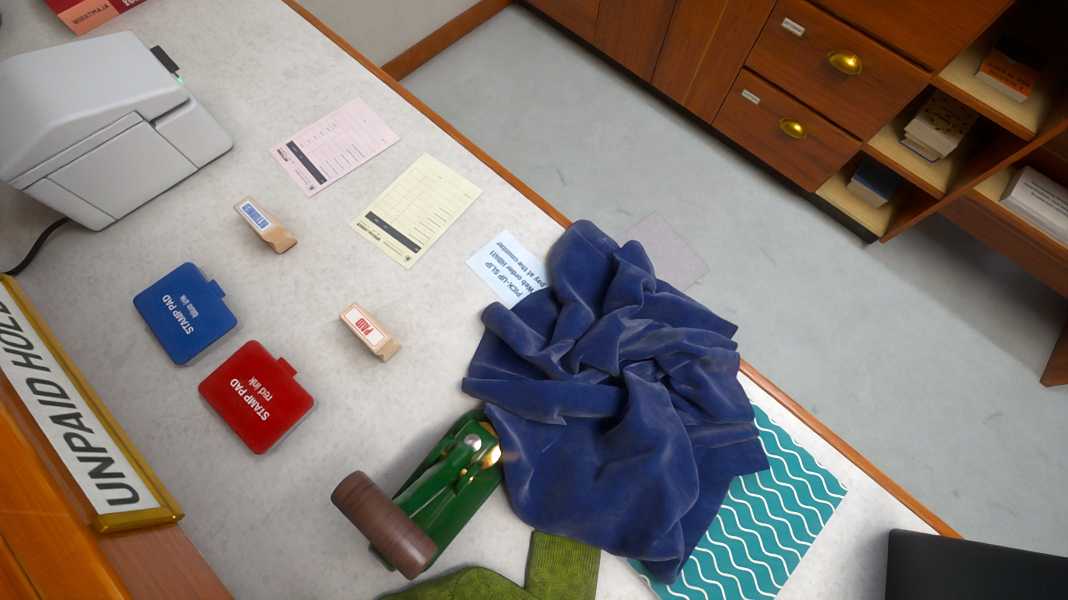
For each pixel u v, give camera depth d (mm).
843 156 1398
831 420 1390
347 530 436
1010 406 1431
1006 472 1354
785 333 1490
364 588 419
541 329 517
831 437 490
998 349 1503
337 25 1469
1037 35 1182
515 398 456
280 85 638
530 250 558
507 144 1725
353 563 426
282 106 624
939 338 1508
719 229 1627
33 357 112
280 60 656
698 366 475
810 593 434
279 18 688
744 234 1624
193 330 484
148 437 458
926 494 1320
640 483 405
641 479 403
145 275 523
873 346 1487
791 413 498
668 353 461
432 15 1736
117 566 86
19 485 88
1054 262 1361
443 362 502
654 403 448
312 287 527
